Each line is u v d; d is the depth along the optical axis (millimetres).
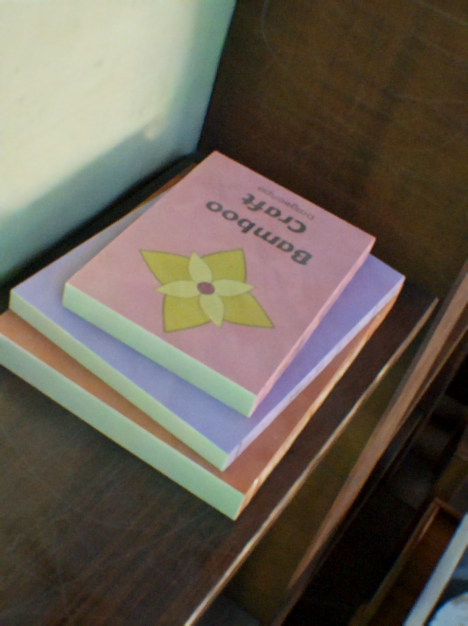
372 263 781
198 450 624
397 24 741
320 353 694
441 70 741
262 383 629
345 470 1024
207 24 791
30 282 670
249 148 878
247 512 638
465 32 715
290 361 678
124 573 584
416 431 2372
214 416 628
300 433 698
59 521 598
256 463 633
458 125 757
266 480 661
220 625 1231
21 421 643
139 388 630
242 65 837
